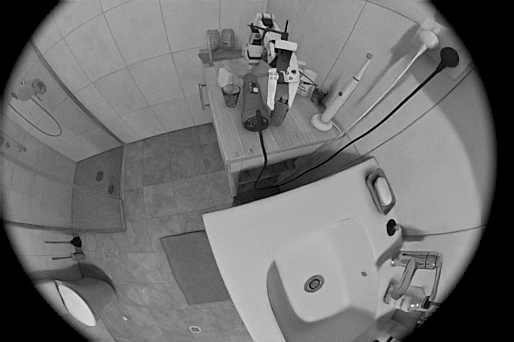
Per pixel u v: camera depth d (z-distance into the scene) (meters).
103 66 0.437
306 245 0.299
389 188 0.233
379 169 0.253
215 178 1.095
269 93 0.277
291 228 0.206
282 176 0.868
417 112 0.144
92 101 0.584
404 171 0.205
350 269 0.232
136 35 0.390
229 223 0.204
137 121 0.974
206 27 0.504
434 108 0.101
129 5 0.214
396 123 0.206
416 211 0.164
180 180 1.061
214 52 0.553
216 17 0.459
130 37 0.382
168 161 1.124
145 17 0.320
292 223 0.210
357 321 0.107
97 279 0.489
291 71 0.253
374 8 0.094
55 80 0.248
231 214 0.211
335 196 0.235
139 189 0.984
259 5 0.423
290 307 0.210
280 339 0.092
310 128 0.371
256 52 0.398
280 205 0.223
